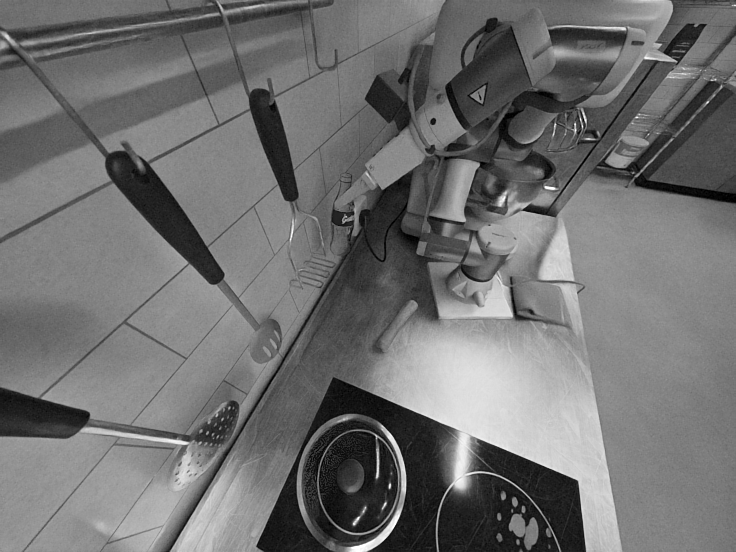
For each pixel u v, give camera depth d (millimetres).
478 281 628
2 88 132
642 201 2513
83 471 230
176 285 263
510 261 804
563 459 478
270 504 442
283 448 495
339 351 620
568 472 466
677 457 1197
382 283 754
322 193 508
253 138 301
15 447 180
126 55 174
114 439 249
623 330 1621
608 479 459
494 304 682
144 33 151
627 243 2132
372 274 776
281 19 287
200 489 414
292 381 576
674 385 1404
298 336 612
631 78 639
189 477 280
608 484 454
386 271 783
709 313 1693
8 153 140
